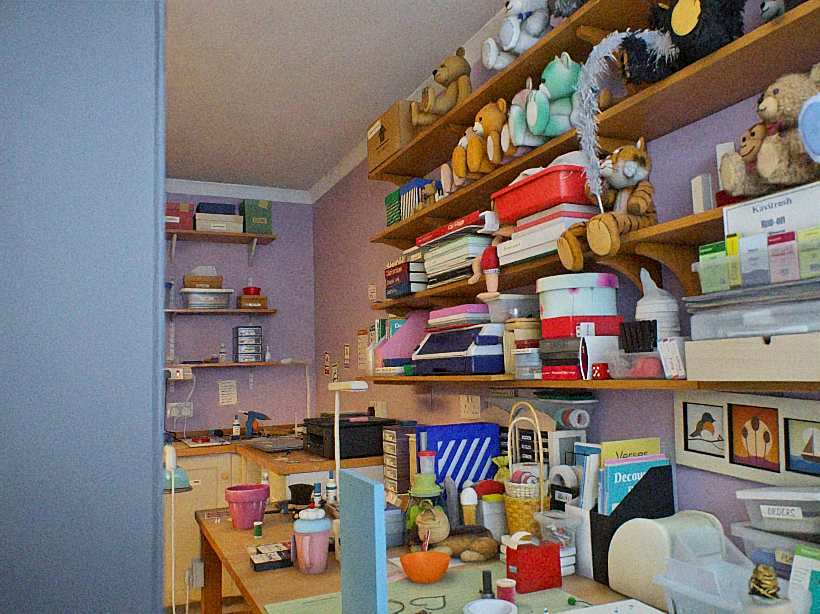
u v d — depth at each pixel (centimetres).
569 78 166.1
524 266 177.7
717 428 145.3
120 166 44.9
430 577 150.2
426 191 241.7
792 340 102.6
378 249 333.3
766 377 106.6
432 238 221.6
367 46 246.5
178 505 335.1
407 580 153.5
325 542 163.7
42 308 42.1
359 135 339.2
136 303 44.5
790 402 128.6
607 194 155.4
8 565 40.0
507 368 186.3
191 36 235.0
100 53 45.1
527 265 176.4
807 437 126.6
